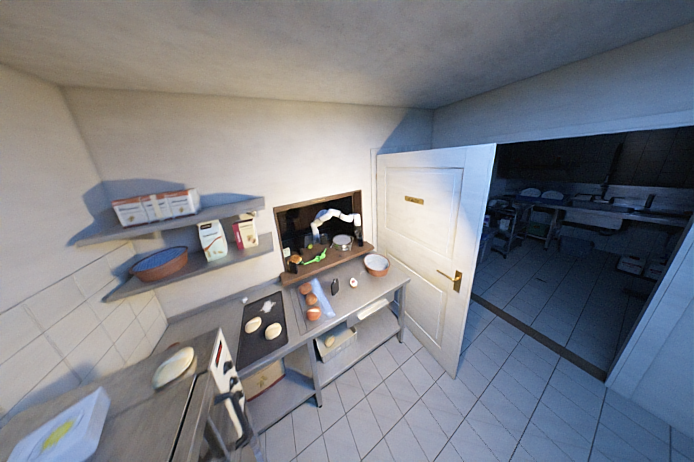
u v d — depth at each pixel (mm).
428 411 1101
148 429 391
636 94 881
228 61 700
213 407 478
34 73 647
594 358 1269
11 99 586
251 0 453
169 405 430
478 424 1026
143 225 804
